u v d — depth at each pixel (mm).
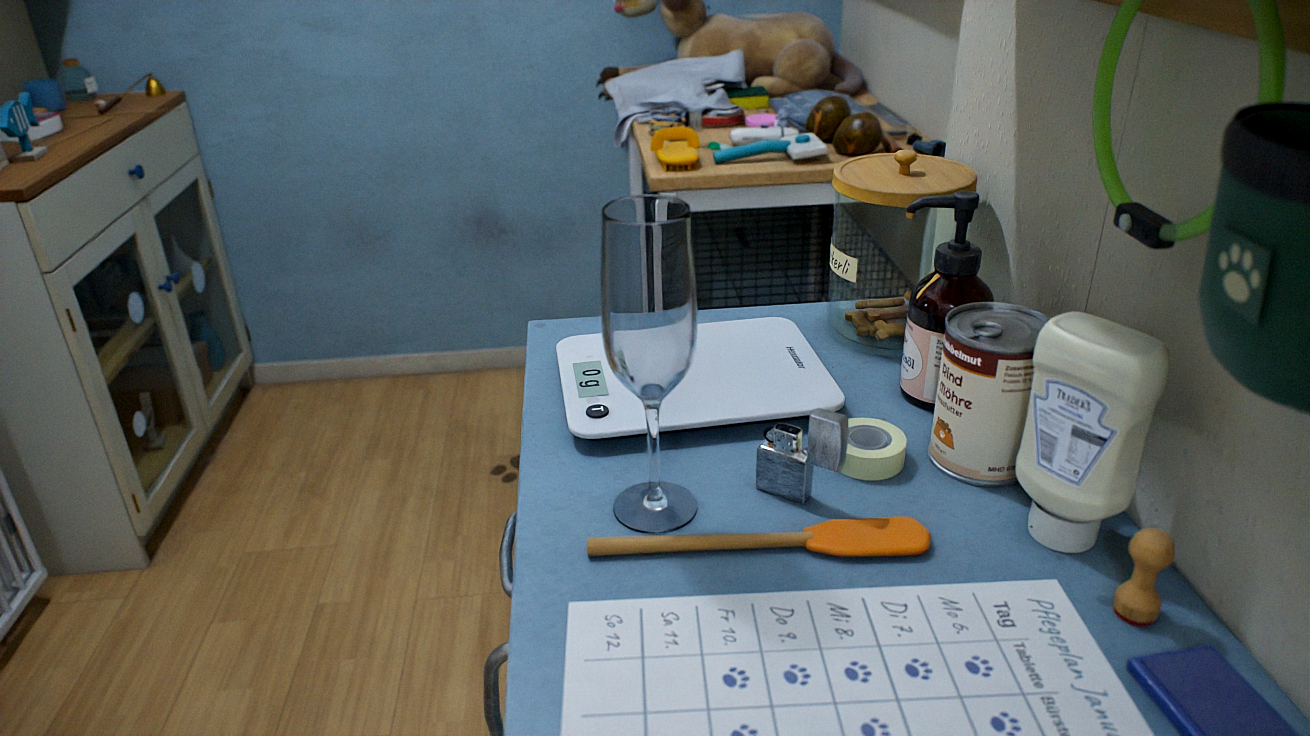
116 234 1863
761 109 2010
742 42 2080
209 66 2231
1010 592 566
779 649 530
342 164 2367
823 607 559
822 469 686
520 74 2305
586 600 571
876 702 496
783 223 2551
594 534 626
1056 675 509
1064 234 697
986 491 657
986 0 800
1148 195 592
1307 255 381
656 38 2295
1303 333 393
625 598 571
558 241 2515
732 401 740
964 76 854
